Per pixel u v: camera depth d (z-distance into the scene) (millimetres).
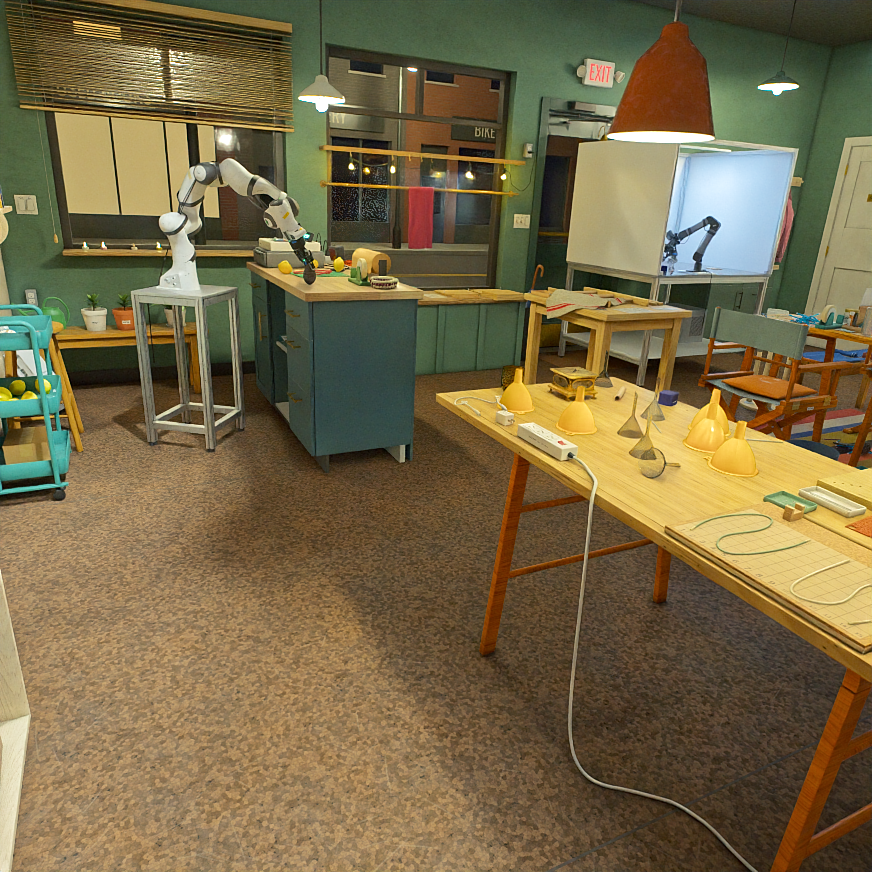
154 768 1600
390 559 2572
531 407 2042
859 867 1439
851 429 4337
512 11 5076
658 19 5658
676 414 2070
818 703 1918
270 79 4471
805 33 6216
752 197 5505
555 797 1574
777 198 5304
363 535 2744
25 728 1575
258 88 4458
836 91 6646
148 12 4075
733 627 2252
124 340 4217
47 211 4179
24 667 1911
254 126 4489
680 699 1908
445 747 1702
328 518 2873
